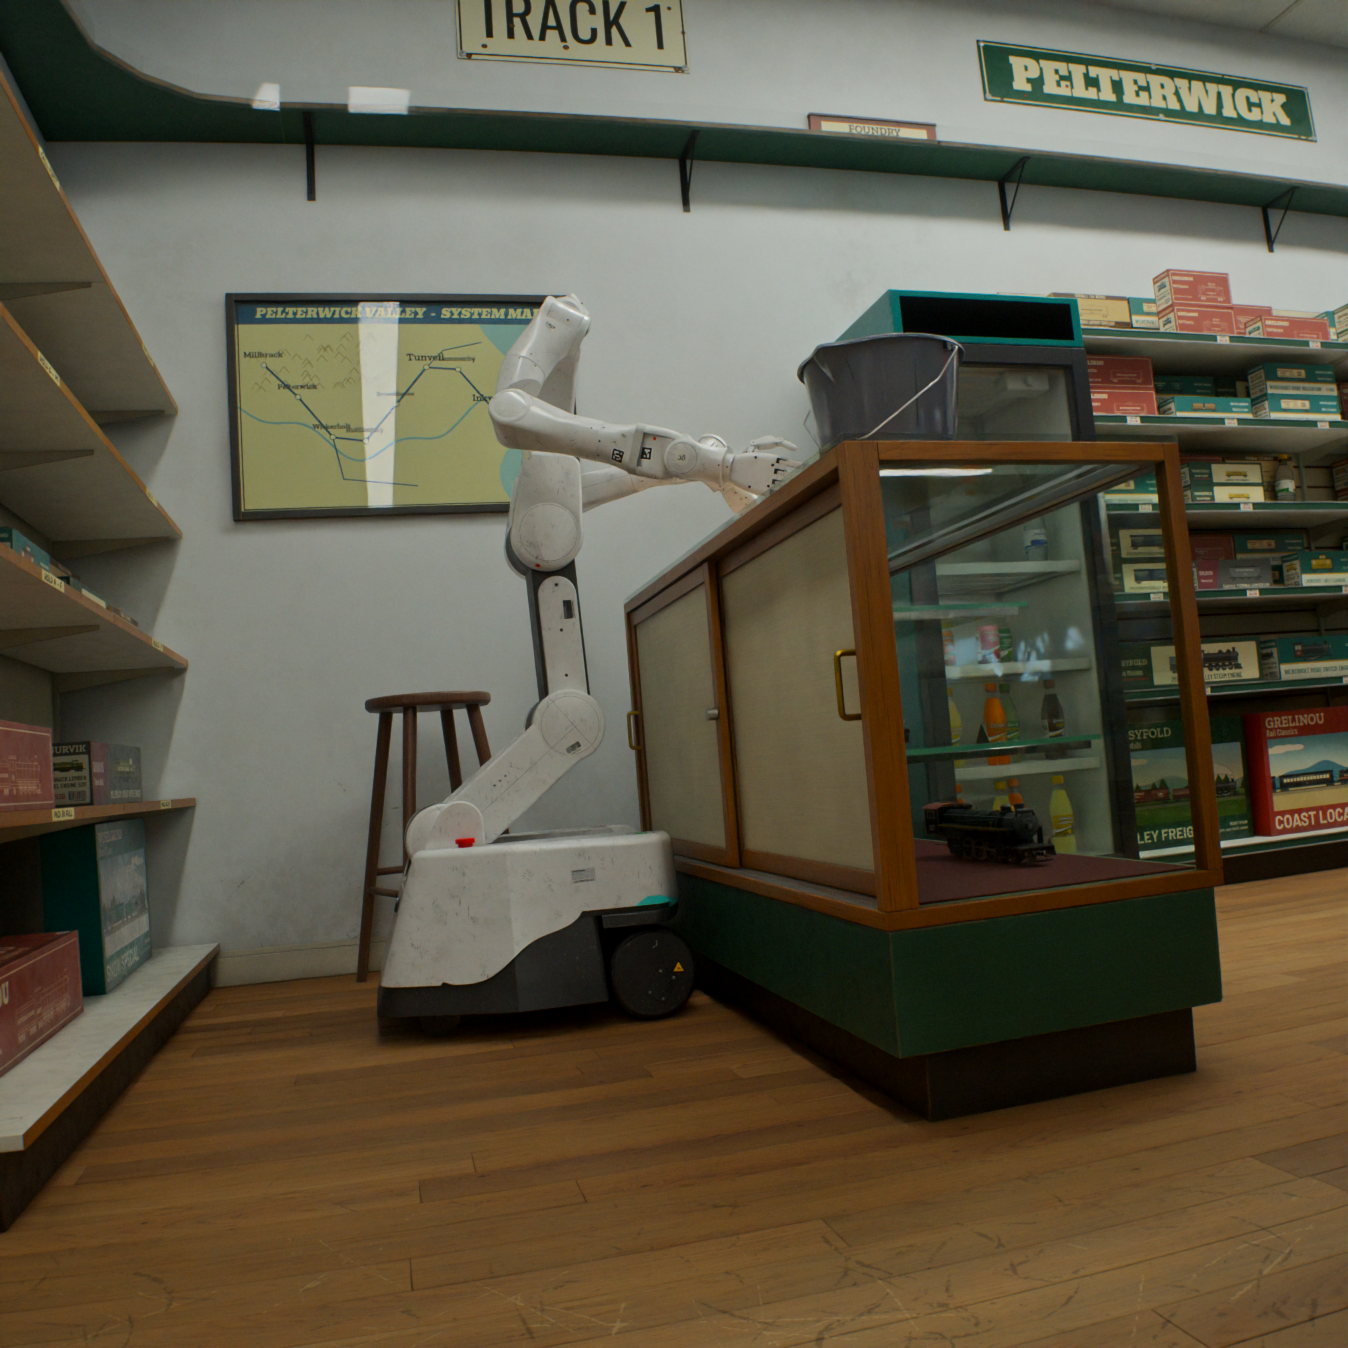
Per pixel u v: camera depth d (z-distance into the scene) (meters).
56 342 2.574
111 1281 1.190
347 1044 2.287
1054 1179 1.298
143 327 3.161
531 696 3.354
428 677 3.285
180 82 3.234
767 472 2.157
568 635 2.510
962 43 3.902
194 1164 1.580
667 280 3.558
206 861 3.098
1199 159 4.119
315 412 3.255
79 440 2.199
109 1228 1.346
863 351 1.982
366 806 3.215
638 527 3.472
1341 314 3.915
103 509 2.740
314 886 3.164
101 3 3.193
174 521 3.145
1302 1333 0.898
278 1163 1.568
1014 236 3.885
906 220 3.785
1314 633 4.053
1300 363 3.916
